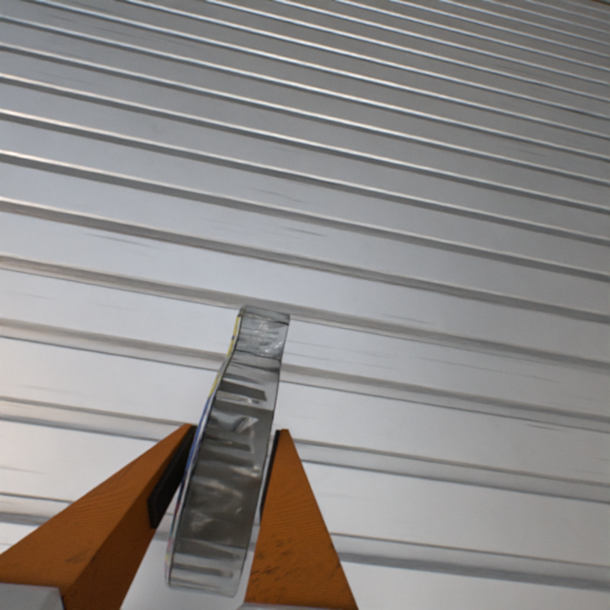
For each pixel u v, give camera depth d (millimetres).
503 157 312
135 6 329
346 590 61
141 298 194
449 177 292
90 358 175
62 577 62
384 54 362
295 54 335
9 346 171
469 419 192
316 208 246
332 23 375
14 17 292
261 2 372
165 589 138
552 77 399
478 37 421
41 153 230
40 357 171
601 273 264
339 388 200
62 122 246
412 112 323
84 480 151
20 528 140
